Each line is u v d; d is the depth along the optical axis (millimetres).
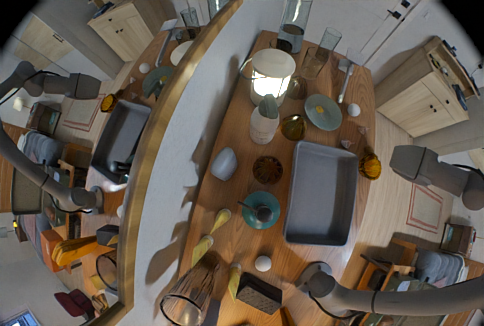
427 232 1128
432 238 1114
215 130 413
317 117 375
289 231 376
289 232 376
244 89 393
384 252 1178
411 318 494
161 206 247
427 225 1127
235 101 393
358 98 374
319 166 375
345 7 465
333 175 373
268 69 237
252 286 336
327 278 274
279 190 383
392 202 1186
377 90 1079
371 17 423
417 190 1155
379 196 1199
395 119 1076
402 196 1177
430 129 802
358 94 374
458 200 956
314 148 359
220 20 144
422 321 377
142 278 218
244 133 390
